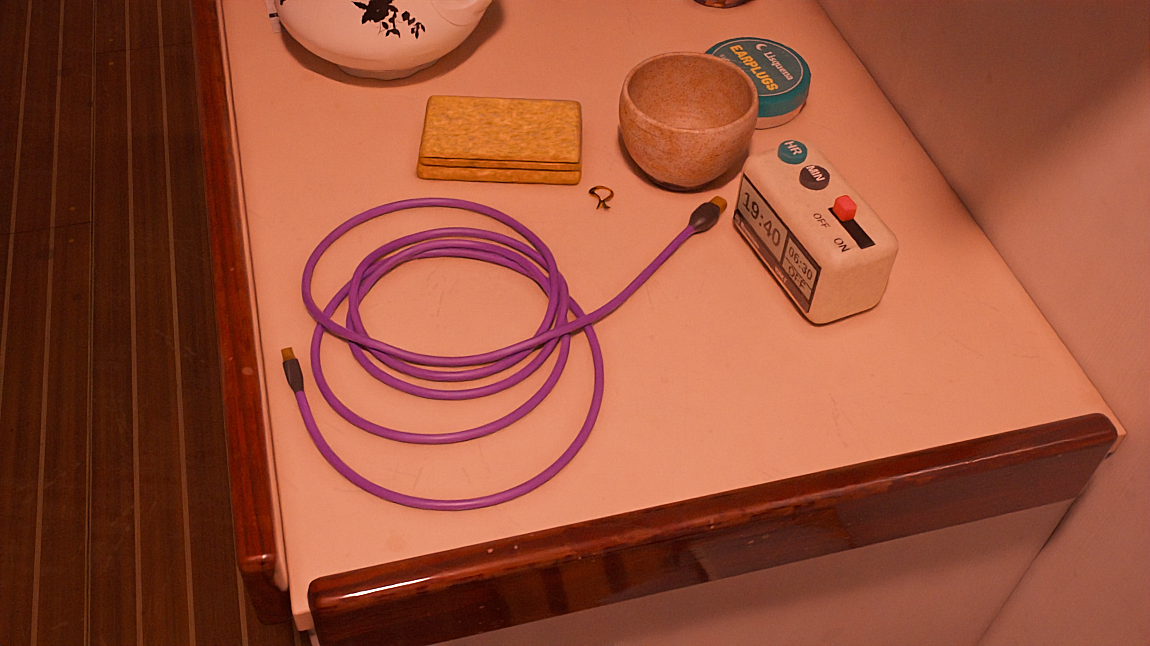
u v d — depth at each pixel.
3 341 1.790
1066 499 0.637
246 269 0.663
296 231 0.727
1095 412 0.650
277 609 0.564
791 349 0.675
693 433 0.631
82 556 1.544
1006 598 0.794
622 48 0.871
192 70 2.268
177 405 1.718
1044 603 0.754
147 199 2.016
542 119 0.775
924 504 0.595
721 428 0.634
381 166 0.772
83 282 1.879
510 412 0.637
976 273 0.722
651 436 0.629
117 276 1.891
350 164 0.772
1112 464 0.661
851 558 0.679
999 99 0.707
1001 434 0.595
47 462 1.643
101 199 2.012
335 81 0.832
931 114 0.786
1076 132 0.642
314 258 0.705
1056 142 0.660
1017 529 0.711
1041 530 0.722
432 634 0.561
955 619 0.798
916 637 0.805
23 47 2.300
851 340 0.681
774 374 0.661
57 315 1.829
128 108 2.183
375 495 0.596
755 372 0.662
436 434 0.619
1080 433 0.596
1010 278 0.720
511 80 0.840
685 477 0.612
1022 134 0.690
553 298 0.679
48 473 1.631
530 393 0.646
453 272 0.708
